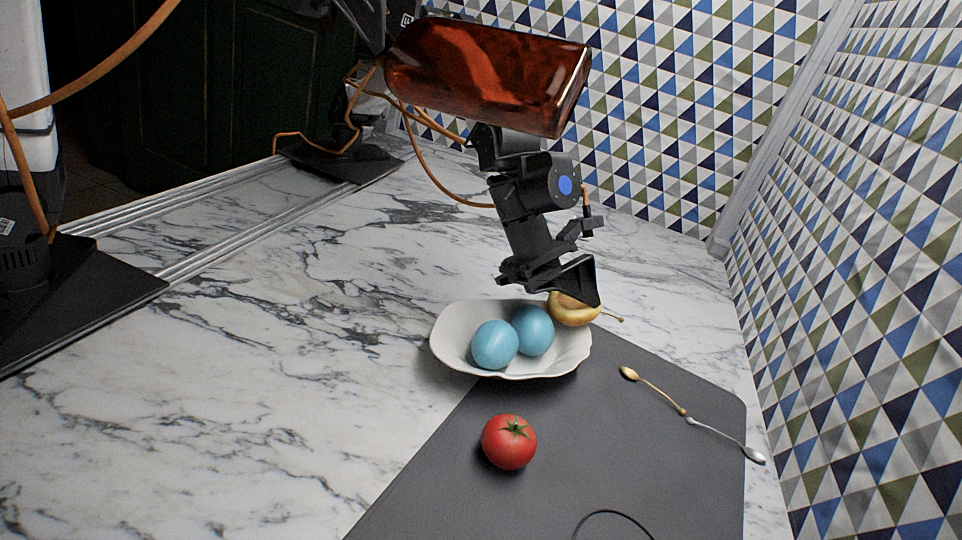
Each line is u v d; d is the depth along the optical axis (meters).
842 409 0.564
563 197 0.601
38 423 0.447
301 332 0.632
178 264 0.650
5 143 0.447
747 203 1.197
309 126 1.778
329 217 0.899
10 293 0.507
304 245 0.801
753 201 1.176
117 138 2.176
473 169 1.313
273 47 1.699
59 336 0.499
